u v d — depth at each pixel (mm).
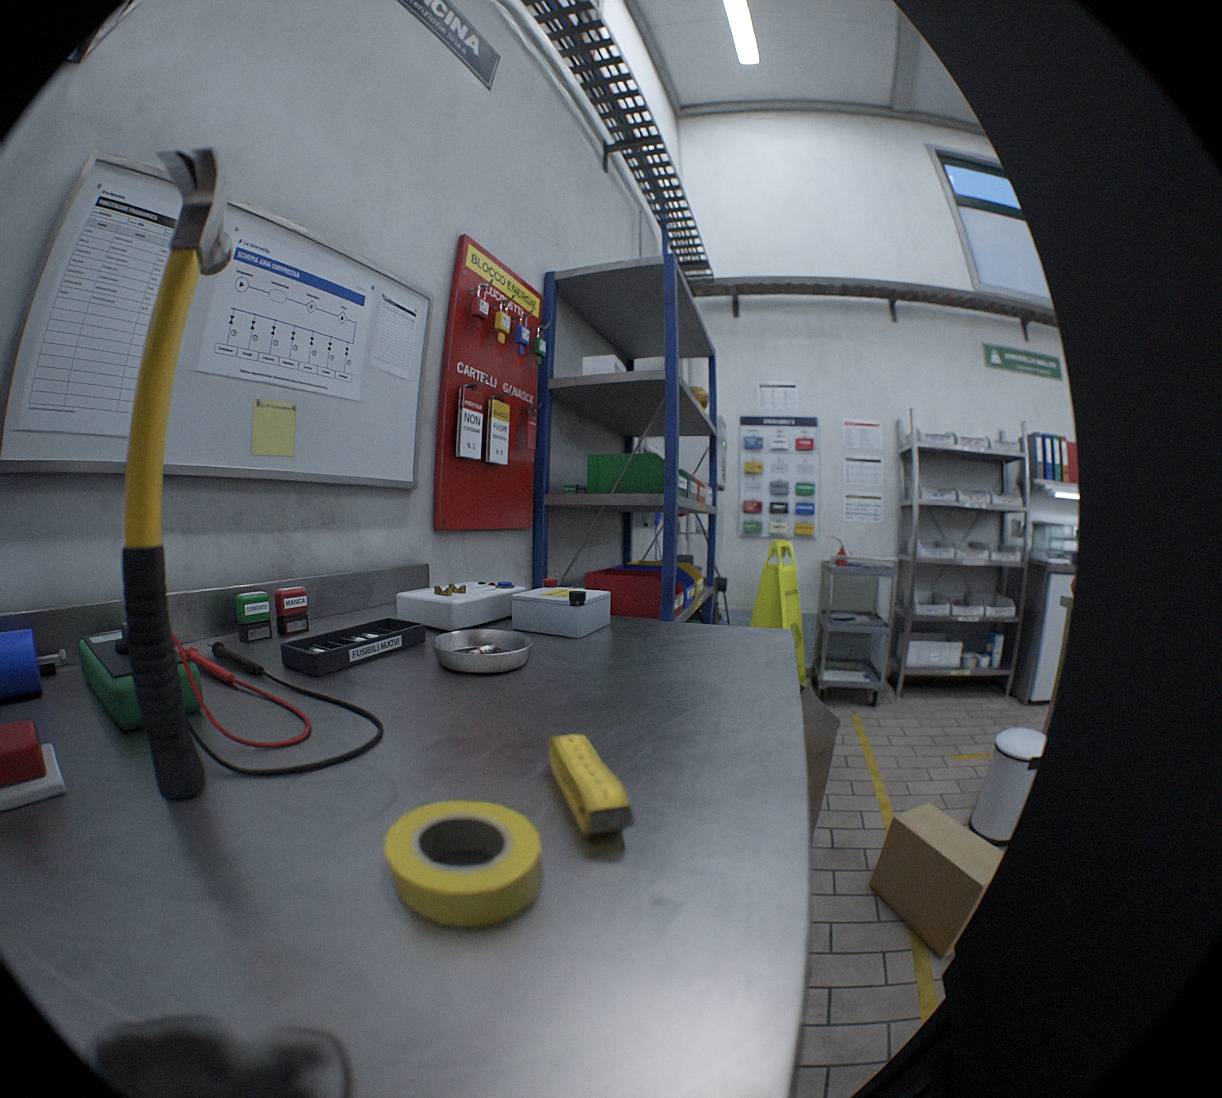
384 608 714
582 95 1315
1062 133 62
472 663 420
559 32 881
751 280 2850
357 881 141
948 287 2529
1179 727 54
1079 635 133
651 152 1609
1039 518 2418
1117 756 87
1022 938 97
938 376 2653
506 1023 87
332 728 279
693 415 1511
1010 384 2430
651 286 1247
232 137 311
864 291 2665
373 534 742
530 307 1134
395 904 134
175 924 76
